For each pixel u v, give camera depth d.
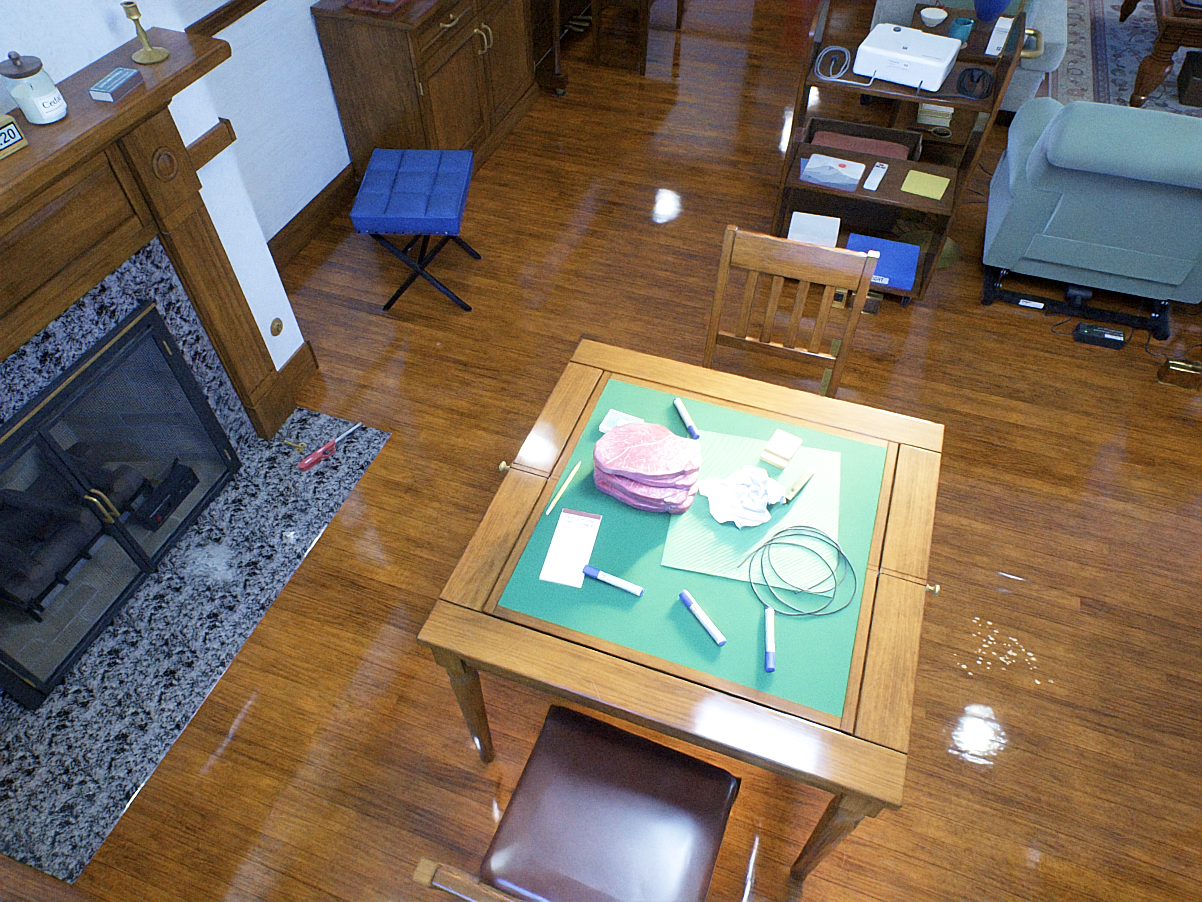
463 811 2.131
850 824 1.617
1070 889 2.018
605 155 4.231
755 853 2.066
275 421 2.957
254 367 2.793
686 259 3.660
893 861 2.055
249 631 2.462
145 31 1.974
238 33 3.049
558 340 3.312
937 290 3.514
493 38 3.967
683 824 1.675
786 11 5.373
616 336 3.327
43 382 2.076
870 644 1.607
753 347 2.444
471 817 2.121
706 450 1.929
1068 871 2.043
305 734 2.263
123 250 2.191
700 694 1.540
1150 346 3.281
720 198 3.974
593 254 3.685
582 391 2.060
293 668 2.390
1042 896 2.007
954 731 2.268
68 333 2.107
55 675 2.324
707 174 4.113
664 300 3.475
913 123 4.094
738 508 1.801
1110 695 2.338
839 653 1.595
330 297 3.488
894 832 2.099
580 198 3.976
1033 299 3.410
